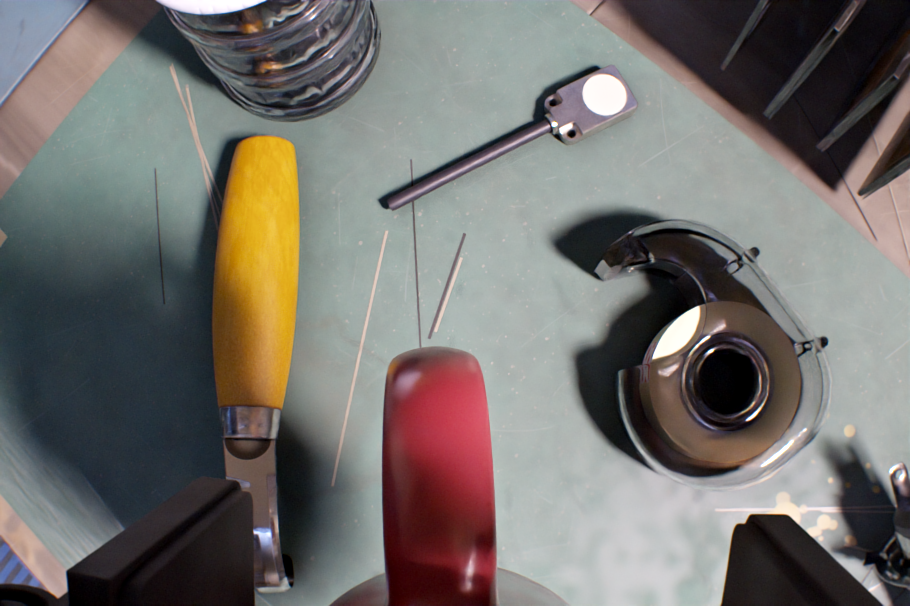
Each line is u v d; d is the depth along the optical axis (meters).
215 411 0.291
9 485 0.290
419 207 0.298
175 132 0.308
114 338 0.297
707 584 0.272
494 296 0.292
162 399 0.292
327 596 0.278
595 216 0.295
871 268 0.286
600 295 0.290
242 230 0.271
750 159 0.295
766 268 0.289
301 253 0.298
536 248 0.294
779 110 0.298
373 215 0.299
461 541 0.094
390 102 0.305
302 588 0.279
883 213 0.290
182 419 0.291
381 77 0.307
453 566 0.094
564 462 0.282
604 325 0.288
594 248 0.293
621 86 0.293
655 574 0.274
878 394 0.279
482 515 0.096
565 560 0.276
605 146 0.299
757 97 0.299
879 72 0.243
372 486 0.284
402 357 0.119
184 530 0.085
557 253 0.293
